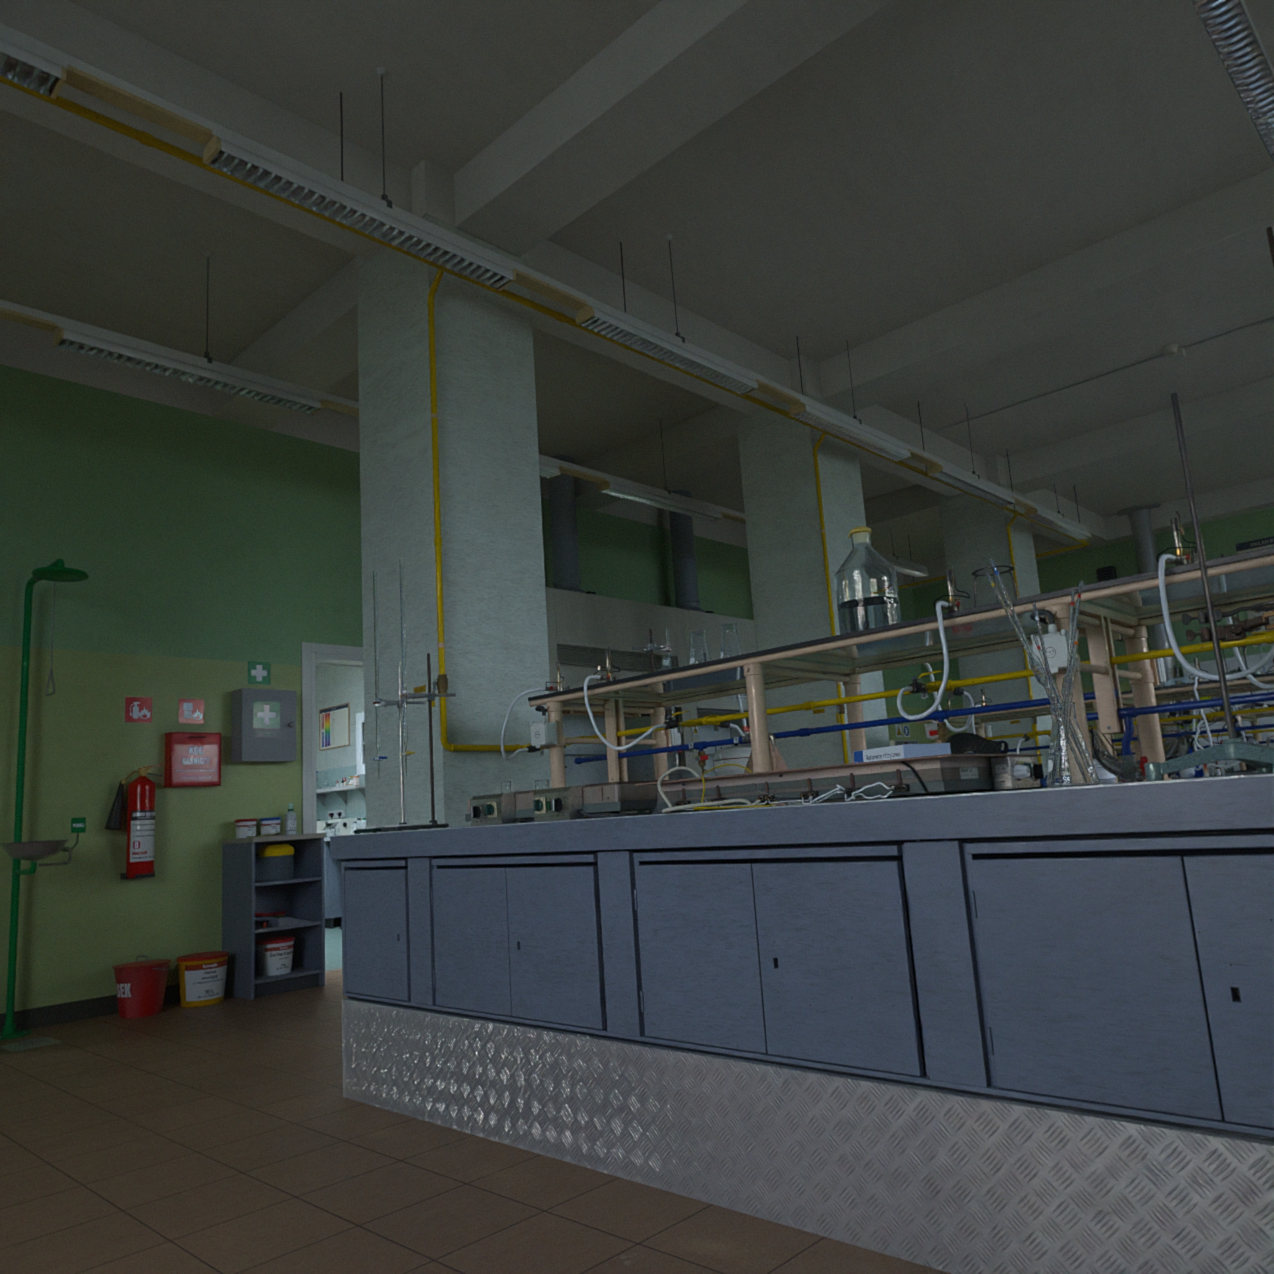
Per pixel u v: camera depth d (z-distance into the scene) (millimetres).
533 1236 2094
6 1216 2415
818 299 5849
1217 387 7574
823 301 5876
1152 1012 1611
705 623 8289
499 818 2904
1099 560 11274
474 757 4043
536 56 3847
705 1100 2238
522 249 4673
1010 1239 1741
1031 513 8209
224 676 6047
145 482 5895
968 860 1870
